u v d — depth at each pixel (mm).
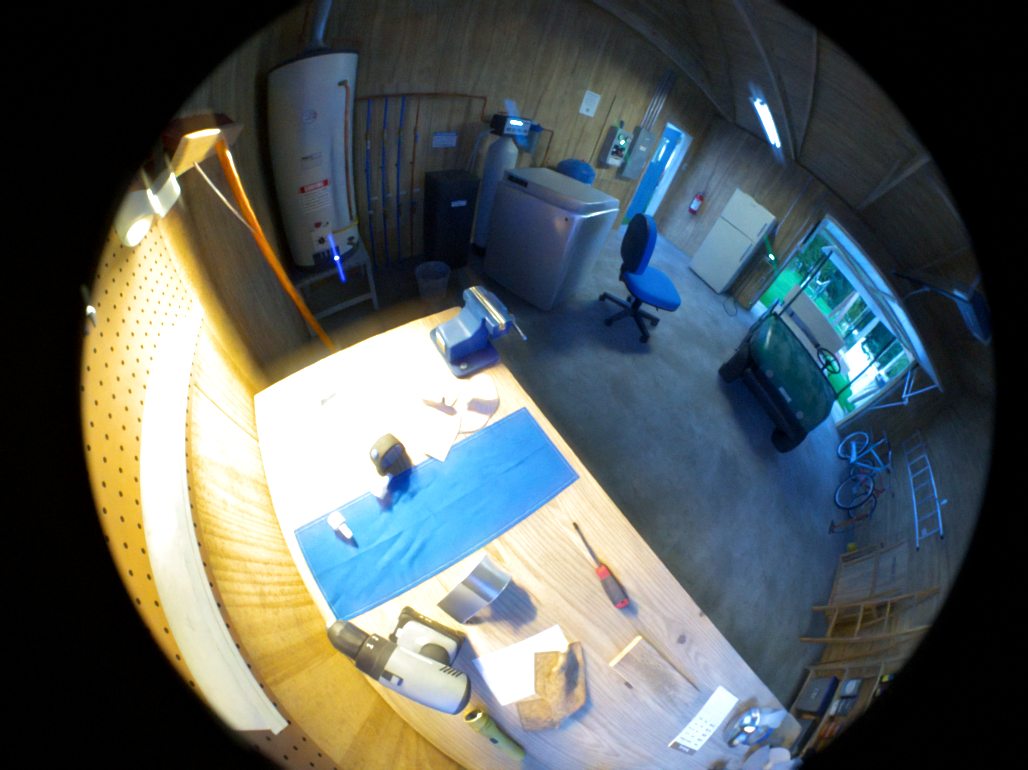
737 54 837
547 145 2016
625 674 336
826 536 1688
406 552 415
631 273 1861
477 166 1874
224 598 107
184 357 125
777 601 1238
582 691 309
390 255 2102
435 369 642
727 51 888
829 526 1774
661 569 502
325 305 1724
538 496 542
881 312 999
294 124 500
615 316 2252
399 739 148
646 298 1947
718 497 1675
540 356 1953
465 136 1553
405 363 629
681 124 2340
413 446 531
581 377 1943
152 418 82
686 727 241
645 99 1829
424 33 580
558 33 892
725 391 2341
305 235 1049
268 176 731
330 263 1295
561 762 189
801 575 1391
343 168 935
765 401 1891
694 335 2699
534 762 186
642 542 532
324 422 493
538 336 2055
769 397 1858
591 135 2107
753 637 1057
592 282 2680
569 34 917
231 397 347
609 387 1960
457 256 2171
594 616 422
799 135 1364
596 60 1238
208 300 285
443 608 371
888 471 1485
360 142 1099
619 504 1499
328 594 316
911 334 1157
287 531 347
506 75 1178
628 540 529
